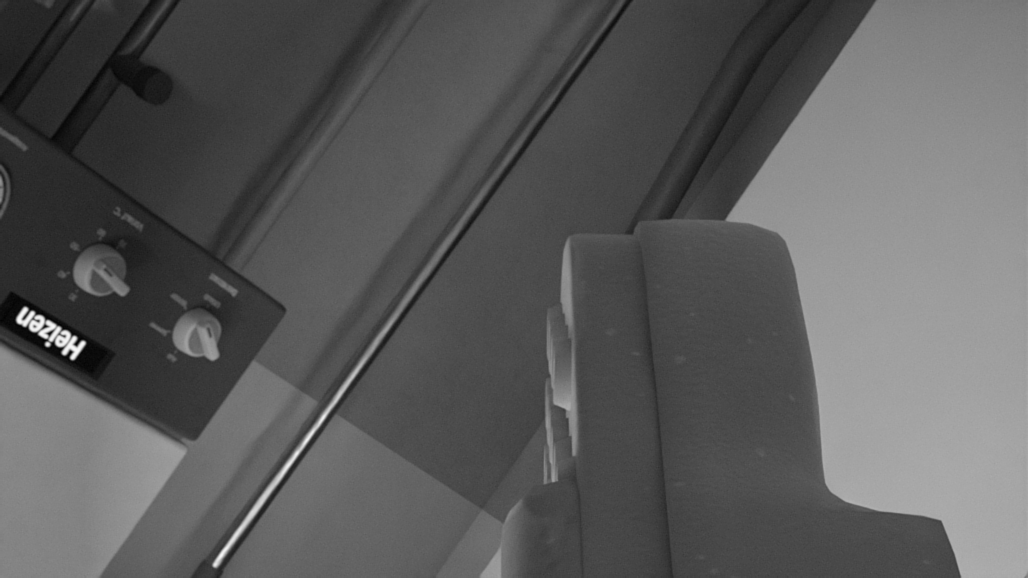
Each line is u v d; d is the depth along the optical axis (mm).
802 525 76
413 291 2334
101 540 1777
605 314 88
